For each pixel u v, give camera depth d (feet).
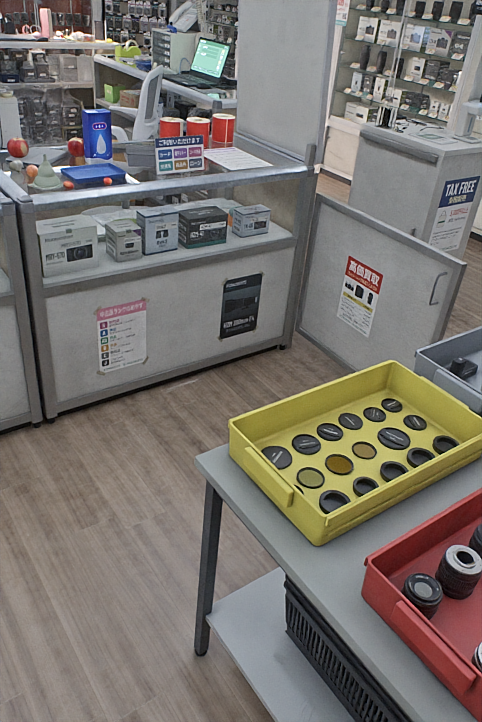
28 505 6.650
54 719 4.825
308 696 4.532
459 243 11.226
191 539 6.447
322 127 7.905
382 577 3.050
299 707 4.458
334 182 18.116
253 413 4.086
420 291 7.353
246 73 8.760
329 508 3.718
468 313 11.520
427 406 4.629
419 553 3.501
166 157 7.178
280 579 5.383
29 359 7.113
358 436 4.404
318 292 9.041
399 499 3.859
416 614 2.906
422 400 4.656
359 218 7.881
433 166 9.847
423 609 3.098
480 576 3.442
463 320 11.259
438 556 3.537
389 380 4.889
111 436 7.718
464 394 4.602
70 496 6.811
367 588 3.195
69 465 7.220
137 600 5.781
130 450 7.529
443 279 7.013
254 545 6.451
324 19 7.199
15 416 7.443
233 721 4.928
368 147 10.867
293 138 8.374
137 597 5.808
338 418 4.544
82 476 7.086
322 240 8.667
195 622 5.639
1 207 6.029
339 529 3.521
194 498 6.945
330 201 8.272
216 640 5.507
